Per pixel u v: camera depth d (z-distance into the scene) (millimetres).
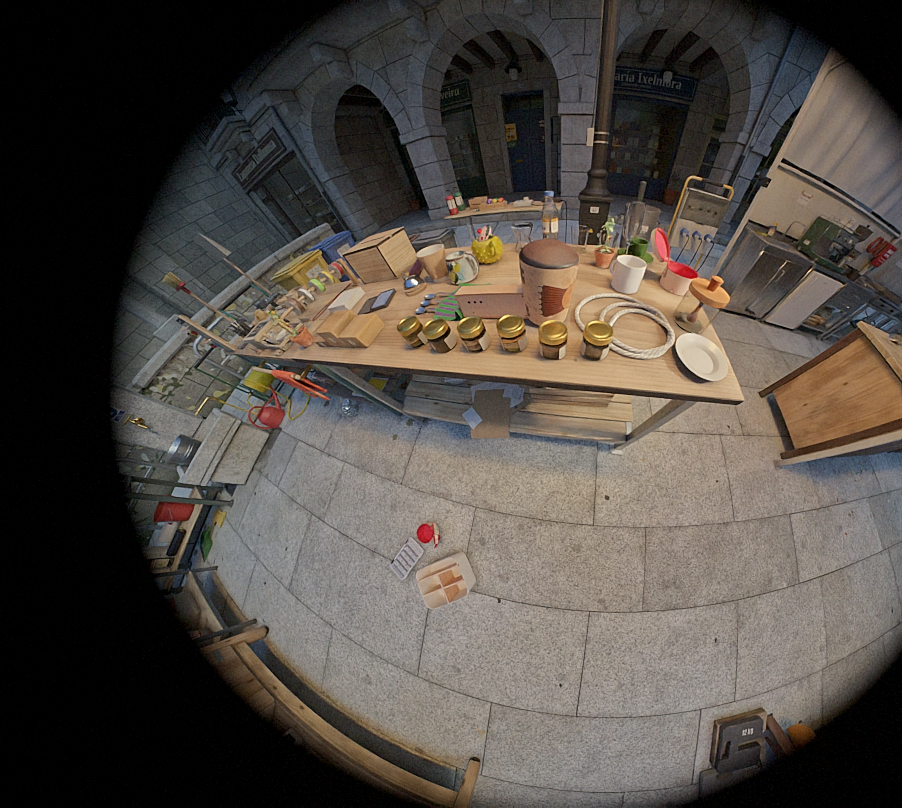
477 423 930
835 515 689
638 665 498
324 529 786
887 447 552
